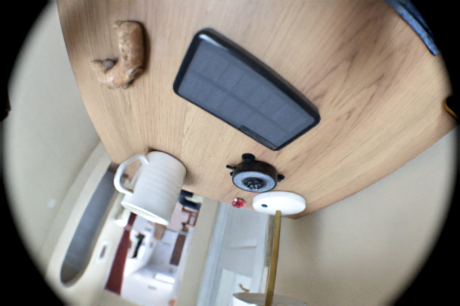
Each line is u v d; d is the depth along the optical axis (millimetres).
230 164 236
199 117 176
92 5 87
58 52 685
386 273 127
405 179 161
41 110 711
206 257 1216
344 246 225
